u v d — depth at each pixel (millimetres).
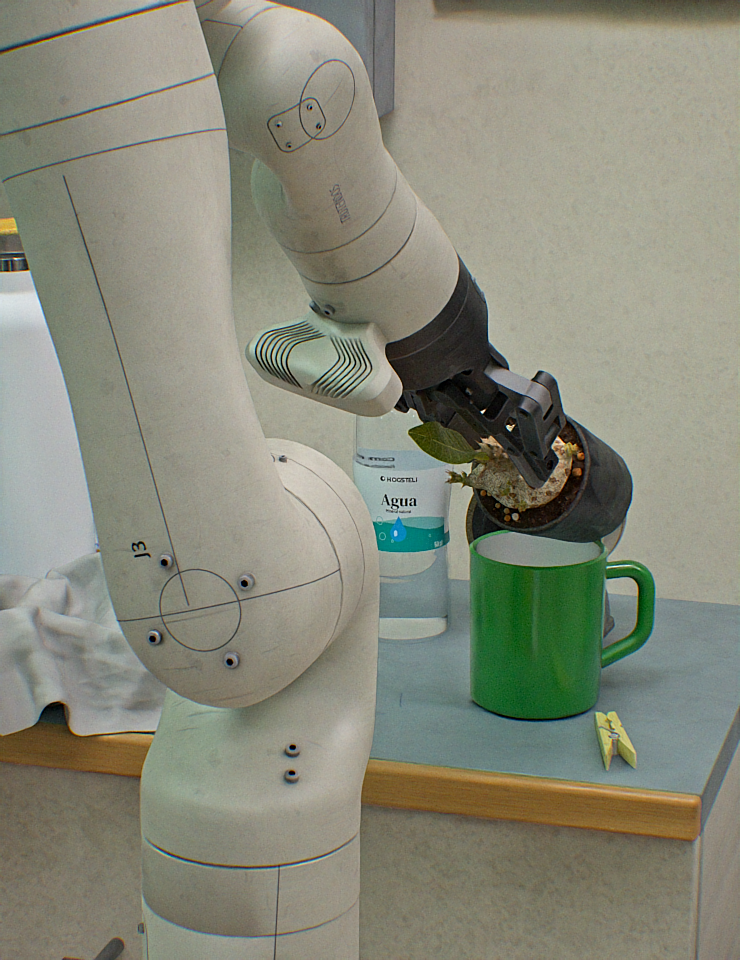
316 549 1039
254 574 1026
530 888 1517
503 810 1487
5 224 1674
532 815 1483
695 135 1712
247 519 1023
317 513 1055
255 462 1023
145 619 1044
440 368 1368
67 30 992
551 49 1723
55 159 1005
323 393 1330
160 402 1019
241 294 1825
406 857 1533
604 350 1766
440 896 1534
